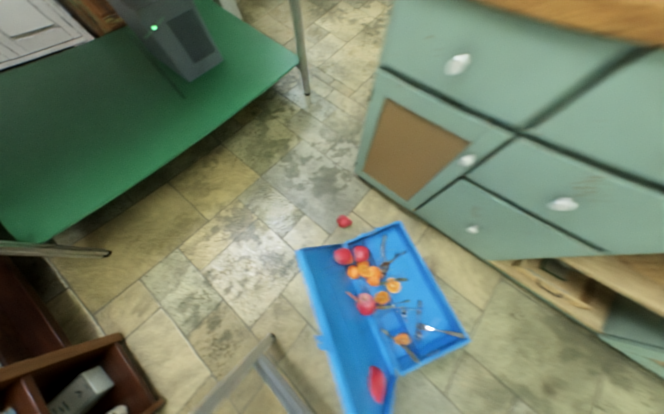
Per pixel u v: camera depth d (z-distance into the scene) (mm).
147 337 938
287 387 705
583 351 912
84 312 984
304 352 902
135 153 1032
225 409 842
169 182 1239
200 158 1305
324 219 1138
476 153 570
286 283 1010
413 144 701
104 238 1111
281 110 1458
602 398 861
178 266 1050
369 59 1650
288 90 1532
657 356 744
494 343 915
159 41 1038
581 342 923
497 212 680
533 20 356
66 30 1497
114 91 1185
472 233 848
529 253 731
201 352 911
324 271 692
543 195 546
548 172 498
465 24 405
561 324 945
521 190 571
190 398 859
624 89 354
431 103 549
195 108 1147
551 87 394
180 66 1149
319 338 535
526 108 436
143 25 998
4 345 804
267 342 847
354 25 1809
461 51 435
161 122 1108
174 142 1059
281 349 908
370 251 934
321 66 1627
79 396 791
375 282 823
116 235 1117
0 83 1183
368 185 1219
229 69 1266
